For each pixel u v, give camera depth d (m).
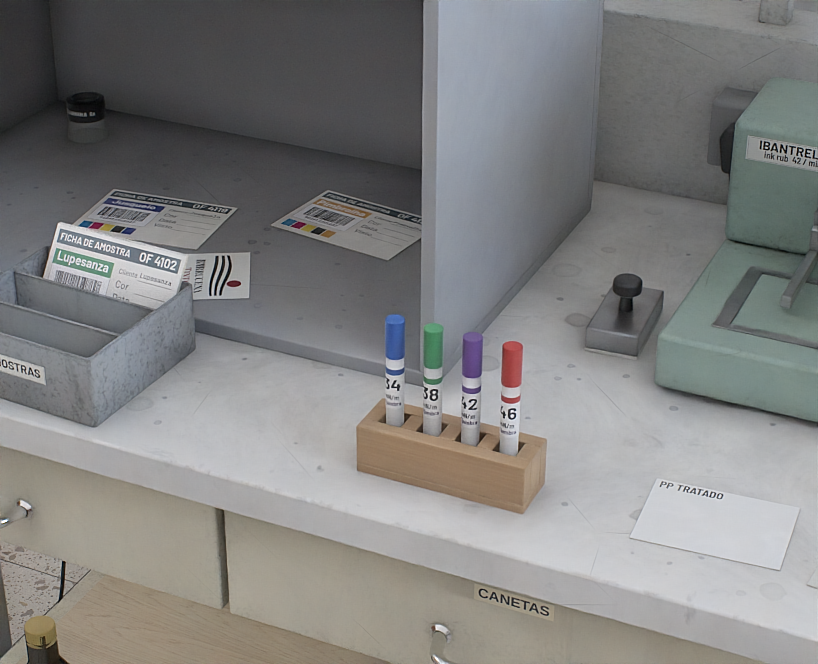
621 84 1.942
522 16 1.609
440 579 1.471
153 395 1.595
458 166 1.542
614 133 1.972
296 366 1.641
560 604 1.388
